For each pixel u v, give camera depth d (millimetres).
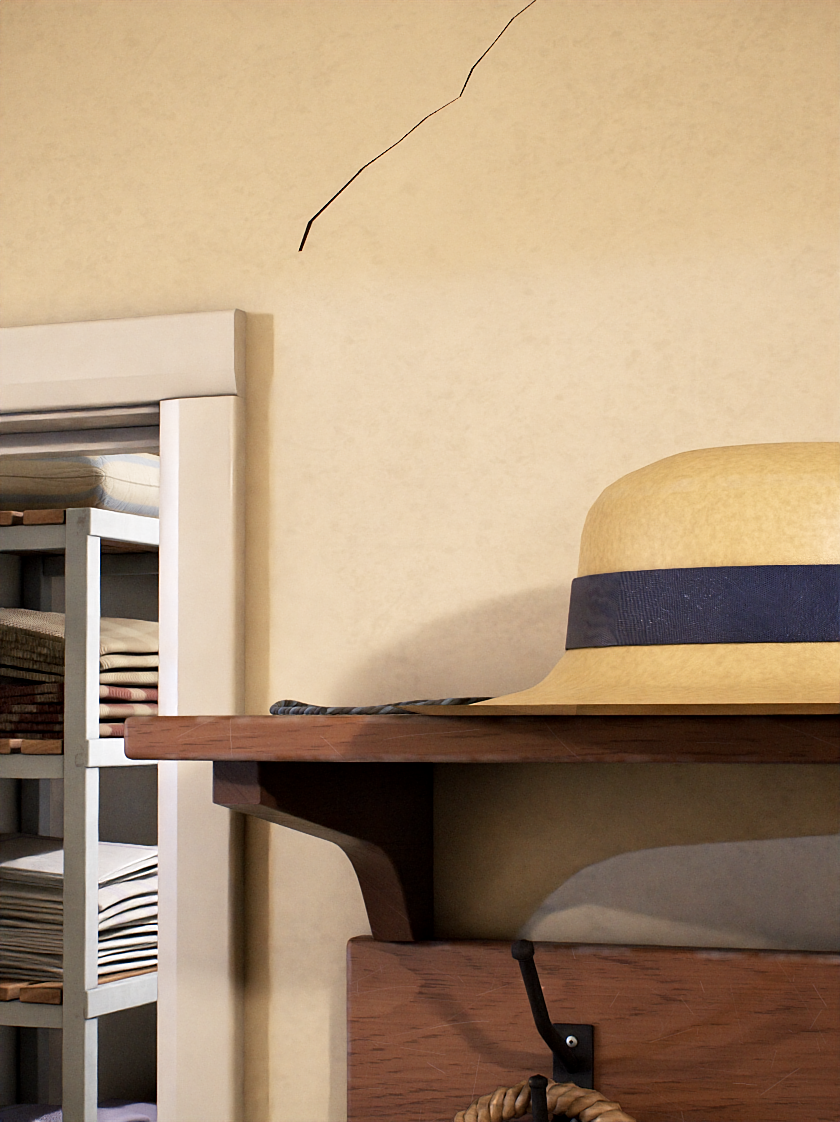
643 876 1147
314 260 1239
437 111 1217
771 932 1121
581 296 1180
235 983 1218
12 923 2740
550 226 1189
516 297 1194
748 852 1128
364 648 1214
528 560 1182
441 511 1202
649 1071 1118
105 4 1300
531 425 1186
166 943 1233
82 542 2650
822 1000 1088
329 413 1230
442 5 1220
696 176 1161
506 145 1201
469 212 1207
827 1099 1084
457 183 1210
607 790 1158
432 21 1222
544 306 1187
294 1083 1213
